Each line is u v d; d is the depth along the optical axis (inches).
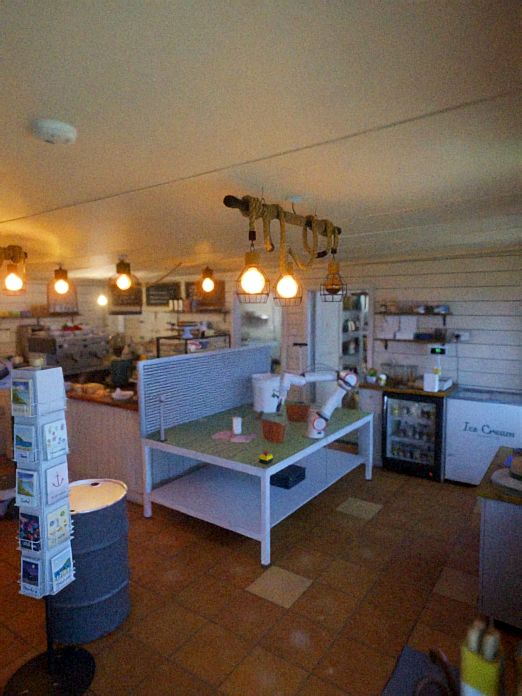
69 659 94.46
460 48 38.22
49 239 127.83
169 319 292.75
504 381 188.31
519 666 38.88
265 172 69.87
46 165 64.32
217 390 182.11
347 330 271.52
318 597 113.69
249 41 35.95
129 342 315.21
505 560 99.77
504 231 140.07
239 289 258.79
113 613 103.28
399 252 186.18
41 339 202.40
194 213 97.89
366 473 184.74
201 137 55.09
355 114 50.00
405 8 32.84
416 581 120.15
